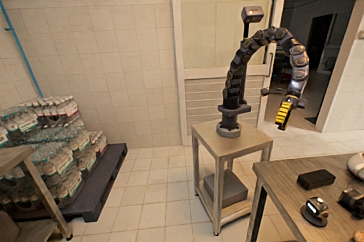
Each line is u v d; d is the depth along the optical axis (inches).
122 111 75.06
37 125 56.89
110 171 62.03
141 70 68.14
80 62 65.01
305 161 26.08
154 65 67.73
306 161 26.07
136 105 74.38
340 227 16.81
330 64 86.11
